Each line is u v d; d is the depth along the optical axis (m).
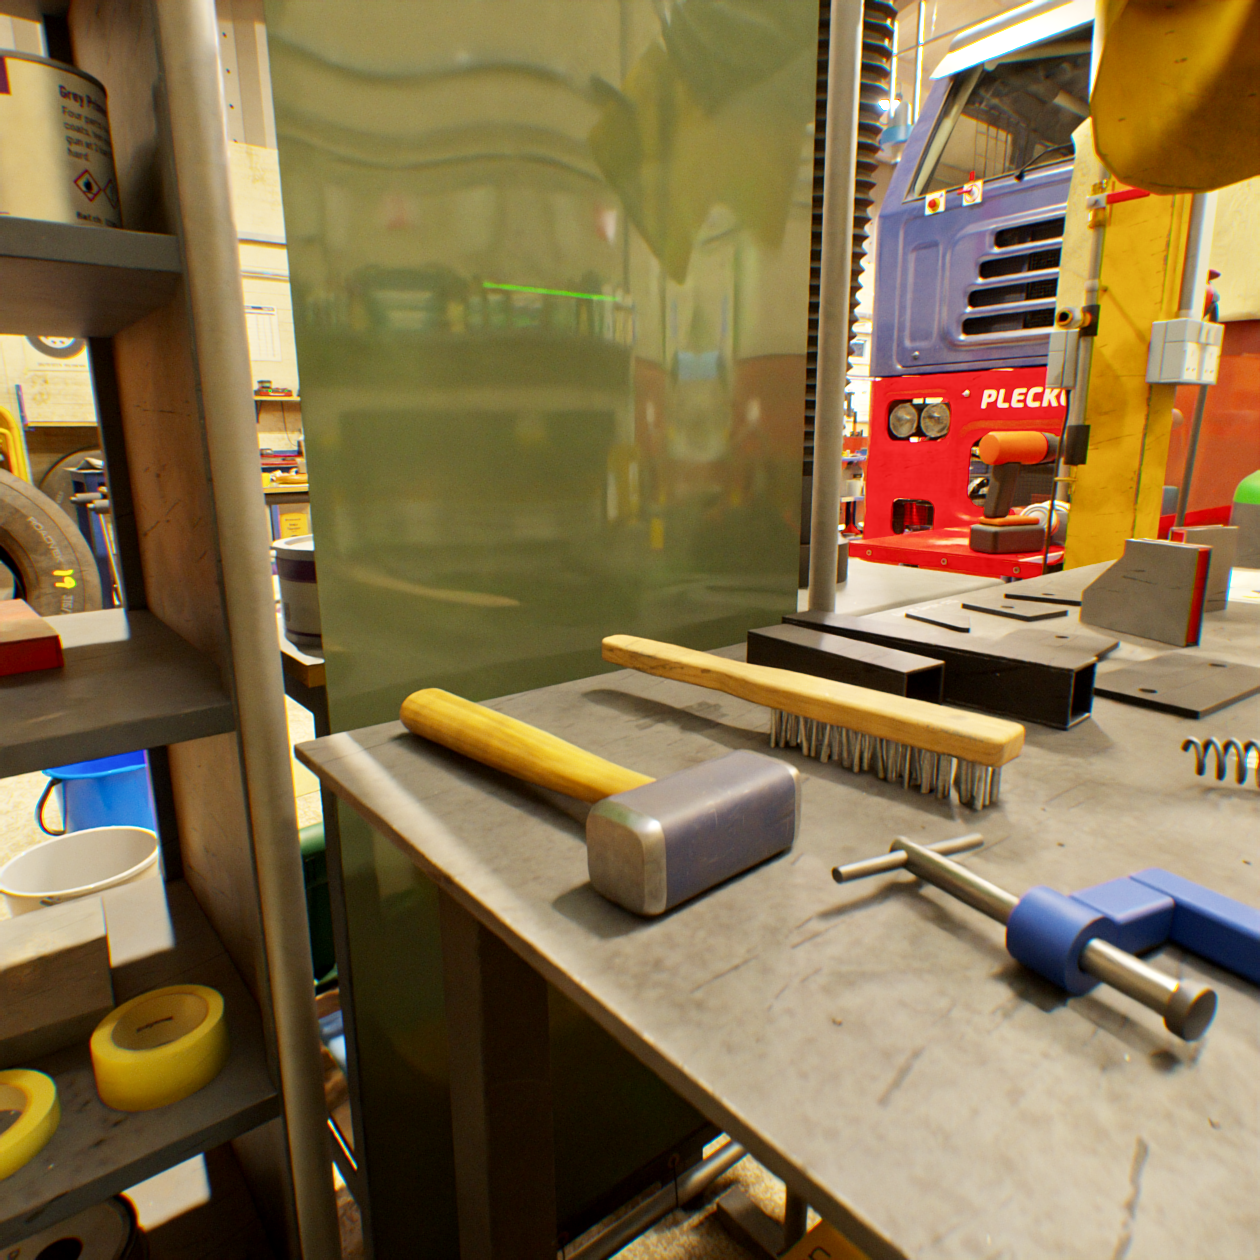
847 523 7.709
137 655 0.814
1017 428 3.500
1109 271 1.271
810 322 1.163
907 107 7.550
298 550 0.742
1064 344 1.314
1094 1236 0.196
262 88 6.467
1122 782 0.448
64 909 0.987
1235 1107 0.233
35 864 1.706
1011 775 0.459
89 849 1.779
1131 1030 0.263
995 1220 0.200
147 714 0.638
